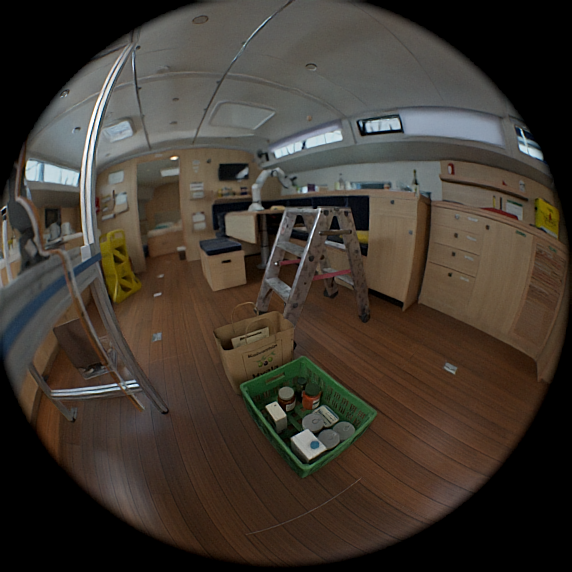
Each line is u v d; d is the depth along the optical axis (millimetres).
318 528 149
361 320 1255
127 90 503
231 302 1644
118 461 252
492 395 356
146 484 218
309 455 341
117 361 831
